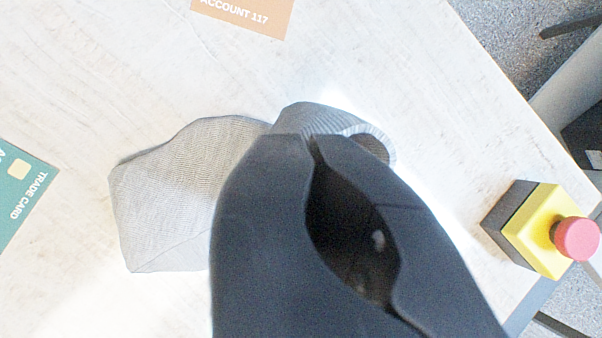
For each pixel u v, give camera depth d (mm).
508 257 425
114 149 323
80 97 315
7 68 302
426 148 394
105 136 321
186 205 319
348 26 367
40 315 317
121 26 320
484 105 408
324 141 143
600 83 1194
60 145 314
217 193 329
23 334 315
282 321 80
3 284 309
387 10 375
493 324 86
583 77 1177
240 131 339
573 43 1452
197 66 336
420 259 96
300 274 89
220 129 335
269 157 128
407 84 385
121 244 308
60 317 321
